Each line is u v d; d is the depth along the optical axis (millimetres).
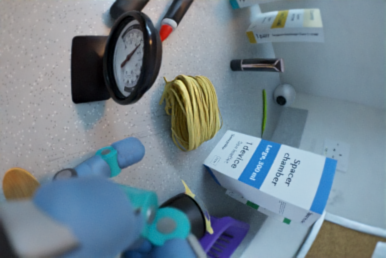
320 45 295
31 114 81
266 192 151
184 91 132
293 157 162
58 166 102
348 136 286
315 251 178
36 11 59
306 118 396
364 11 108
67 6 76
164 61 153
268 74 333
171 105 167
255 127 328
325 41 273
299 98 471
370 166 194
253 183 167
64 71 94
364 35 155
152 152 166
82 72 103
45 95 87
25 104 76
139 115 148
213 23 185
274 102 391
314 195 117
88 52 102
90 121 117
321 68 346
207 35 183
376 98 223
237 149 215
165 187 189
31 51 69
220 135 242
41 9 61
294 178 144
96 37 103
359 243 108
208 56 192
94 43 103
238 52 234
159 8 132
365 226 120
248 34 241
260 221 300
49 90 89
